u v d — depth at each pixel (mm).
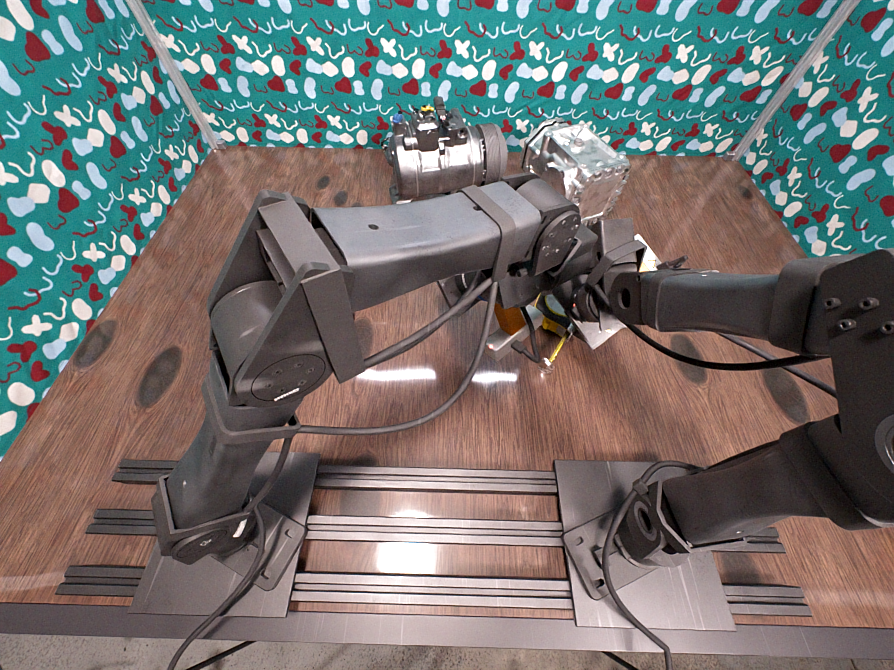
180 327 672
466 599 429
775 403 601
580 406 595
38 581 459
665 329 338
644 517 380
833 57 744
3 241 536
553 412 589
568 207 300
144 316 685
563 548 484
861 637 439
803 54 789
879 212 658
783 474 229
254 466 311
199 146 945
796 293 207
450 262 256
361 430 306
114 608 448
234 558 436
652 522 354
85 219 655
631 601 425
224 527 359
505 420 580
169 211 850
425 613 445
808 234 787
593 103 886
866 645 435
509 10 737
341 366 248
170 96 844
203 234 809
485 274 315
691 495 315
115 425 570
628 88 855
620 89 858
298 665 968
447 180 773
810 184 786
